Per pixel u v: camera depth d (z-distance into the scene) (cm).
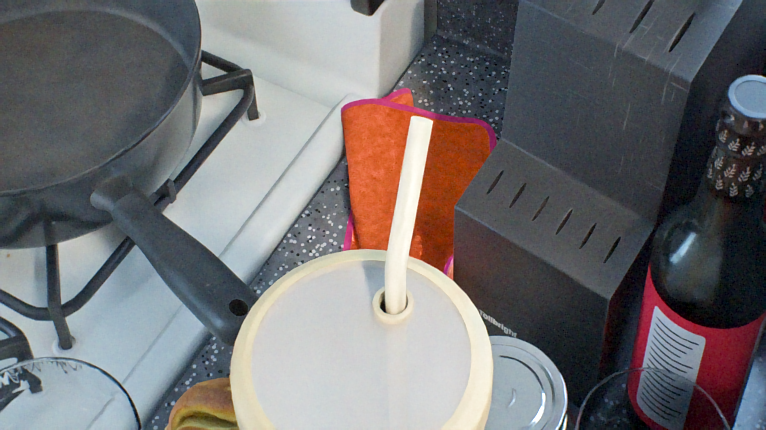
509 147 72.5
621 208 69.2
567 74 67.3
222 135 87.7
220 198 88.3
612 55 64.7
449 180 86.8
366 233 82.4
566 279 68.1
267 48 95.9
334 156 89.4
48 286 77.9
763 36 71.3
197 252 67.8
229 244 85.0
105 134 85.7
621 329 71.6
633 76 64.4
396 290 45.8
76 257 85.1
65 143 85.3
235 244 83.9
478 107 91.9
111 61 90.6
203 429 69.6
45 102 88.0
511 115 71.5
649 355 67.5
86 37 92.4
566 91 67.9
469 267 73.8
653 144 65.7
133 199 74.4
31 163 84.2
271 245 84.4
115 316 81.8
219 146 91.6
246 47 96.7
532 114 70.4
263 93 95.1
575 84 67.2
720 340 63.5
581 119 68.2
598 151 68.5
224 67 92.3
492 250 71.2
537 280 70.0
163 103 87.6
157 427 74.9
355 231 84.2
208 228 86.5
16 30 93.1
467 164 87.9
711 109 68.1
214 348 78.5
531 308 72.0
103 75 89.6
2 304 82.7
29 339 80.8
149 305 82.3
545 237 69.2
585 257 68.1
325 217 85.3
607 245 68.2
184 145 83.0
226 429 69.8
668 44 63.6
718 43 63.6
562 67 67.3
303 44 93.7
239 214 87.2
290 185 87.2
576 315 69.4
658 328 65.5
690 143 67.2
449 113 91.5
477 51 95.8
